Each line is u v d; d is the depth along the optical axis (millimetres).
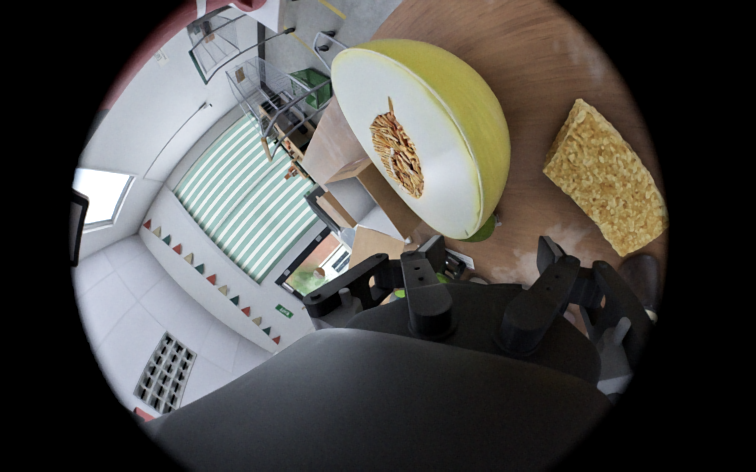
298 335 3023
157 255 1592
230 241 2272
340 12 530
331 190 366
